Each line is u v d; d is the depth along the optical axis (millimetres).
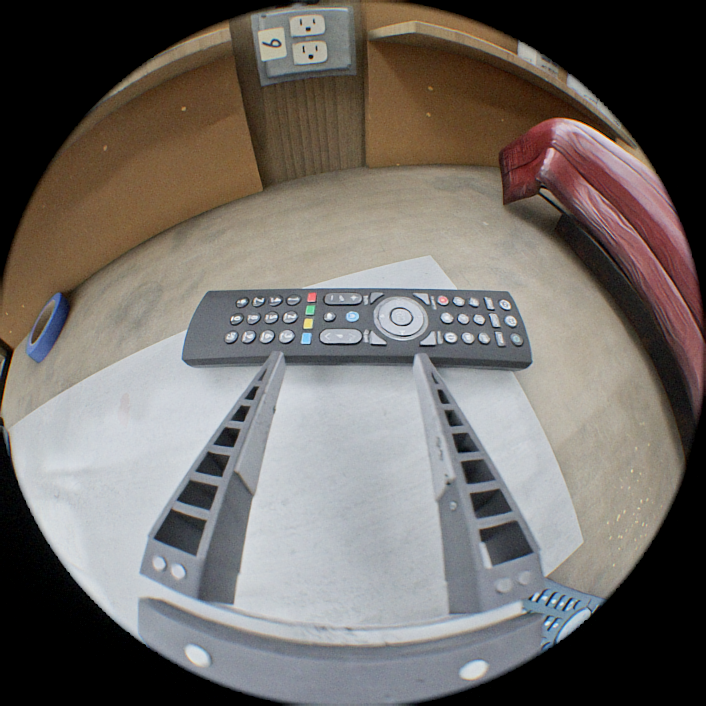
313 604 92
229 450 73
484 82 194
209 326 152
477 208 256
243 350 143
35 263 160
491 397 145
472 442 77
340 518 117
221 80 142
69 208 154
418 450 133
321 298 157
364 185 282
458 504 60
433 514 115
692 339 66
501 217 248
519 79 176
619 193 98
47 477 107
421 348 138
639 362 148
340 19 96
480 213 250
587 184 128
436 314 148
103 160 142
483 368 145
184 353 144
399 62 171
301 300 158
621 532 81
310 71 155
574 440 126
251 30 103
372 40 135
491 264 205
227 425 82
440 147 300
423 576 98
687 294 64
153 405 150
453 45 109
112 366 167
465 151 311
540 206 275
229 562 53
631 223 101
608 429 125
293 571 102
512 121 257
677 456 89
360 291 160
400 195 266
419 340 140
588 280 200
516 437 131
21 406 145
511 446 129
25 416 139
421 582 96
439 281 192
